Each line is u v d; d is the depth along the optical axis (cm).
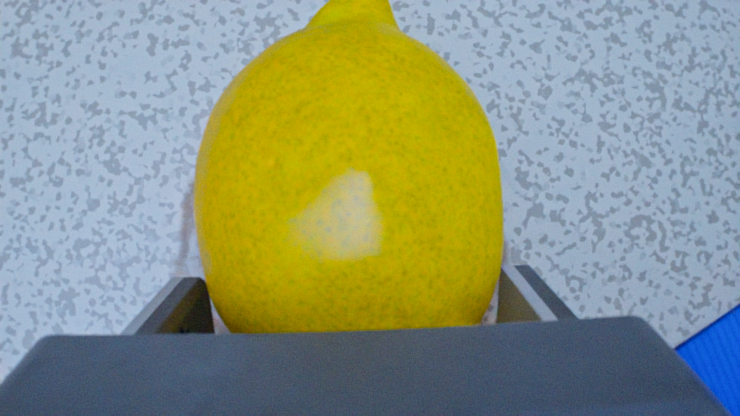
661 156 19.9
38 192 18.4
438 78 13.3
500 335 8.5
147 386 7.5
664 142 20.0
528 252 19.3
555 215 19.5
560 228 19.5
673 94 20.2
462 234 12.7
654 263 19.6
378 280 11.9
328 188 11.8
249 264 12.2
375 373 7.8
